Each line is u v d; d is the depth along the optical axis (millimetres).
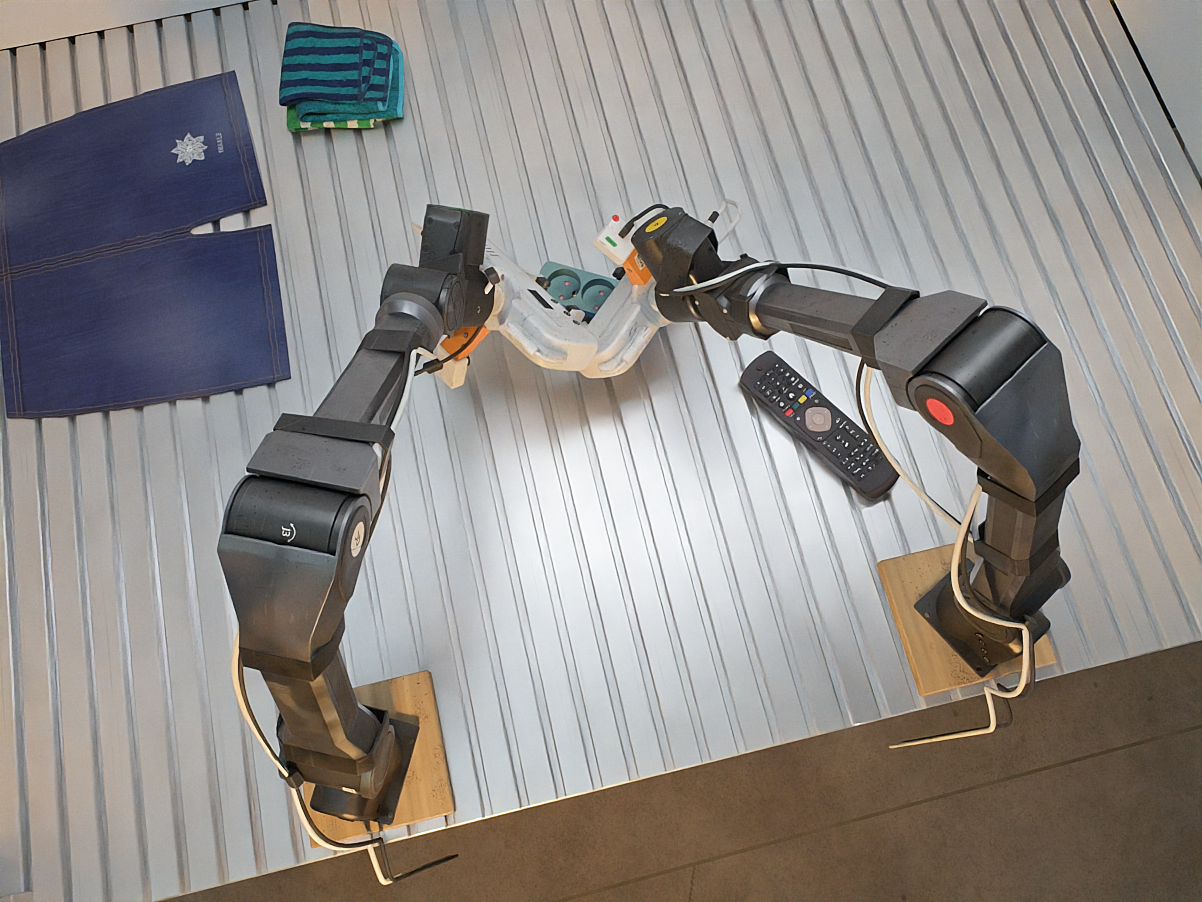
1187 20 1168
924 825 1825
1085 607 1048
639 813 1839
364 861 1823
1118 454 1112
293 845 990
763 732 1014
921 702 1027
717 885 1799
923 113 1240
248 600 673
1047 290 1175
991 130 1231
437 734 1003
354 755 822
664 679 1033
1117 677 1900
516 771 1018
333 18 1310
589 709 1025
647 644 1044
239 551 660
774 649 1040
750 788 1850
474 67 1274
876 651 1038
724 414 1123
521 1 1305
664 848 1820
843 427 1089
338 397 742
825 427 1090
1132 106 1246
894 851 1812
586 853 1820
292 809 1011
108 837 995
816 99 1254
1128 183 1204
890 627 1057
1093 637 1038
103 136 1248
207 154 1237
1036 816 1826
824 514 1087
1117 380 1126
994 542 821
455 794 1001
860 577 1062
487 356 1149
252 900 1806
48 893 980
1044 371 693
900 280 1170
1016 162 1216
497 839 1830
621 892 1799
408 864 1820
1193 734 1866
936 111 1241
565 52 1278
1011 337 693
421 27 1294
